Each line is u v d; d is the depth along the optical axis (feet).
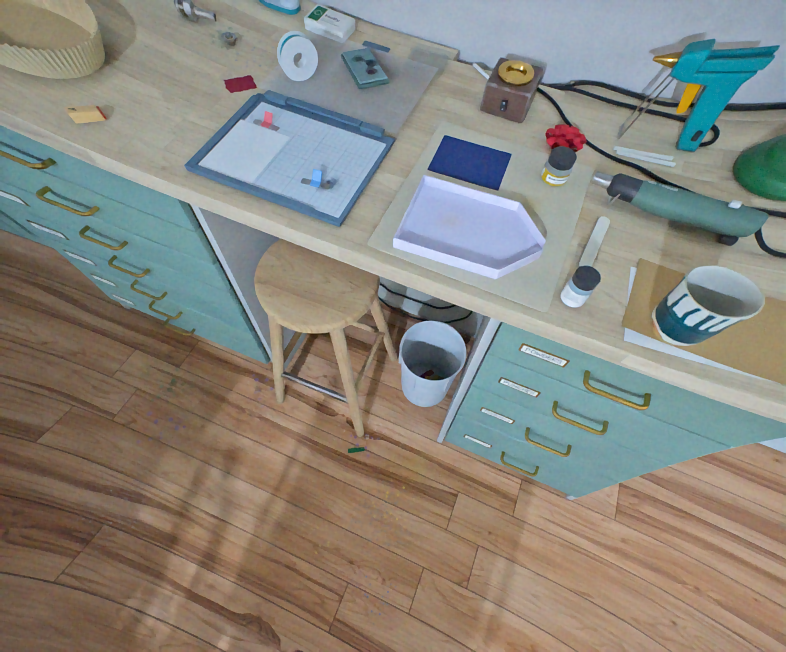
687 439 2.456
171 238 3.008
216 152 2.459
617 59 2.875
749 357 1.995
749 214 2.200
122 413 4.599
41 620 3.842
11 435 4.484
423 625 3.814
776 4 2.616
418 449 4.544
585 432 2.889
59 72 2.635
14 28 2.782
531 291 2.123
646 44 2.787
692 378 1.952
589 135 2.726
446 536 4.156
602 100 2.861
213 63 2.889
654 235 2.343
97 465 4.348
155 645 3.730
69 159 2.688
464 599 3.918
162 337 5.047
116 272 4.058
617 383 2.278
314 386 4.105
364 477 4.384
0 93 2.552
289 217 2.294
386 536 4.133
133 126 2.559
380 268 2.215
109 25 2.931
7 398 4.655
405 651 3.728
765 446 4.759
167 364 4.887
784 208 2.441
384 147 2.550
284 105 2.686
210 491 4.260
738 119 2.787
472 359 2.816
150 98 2.682
